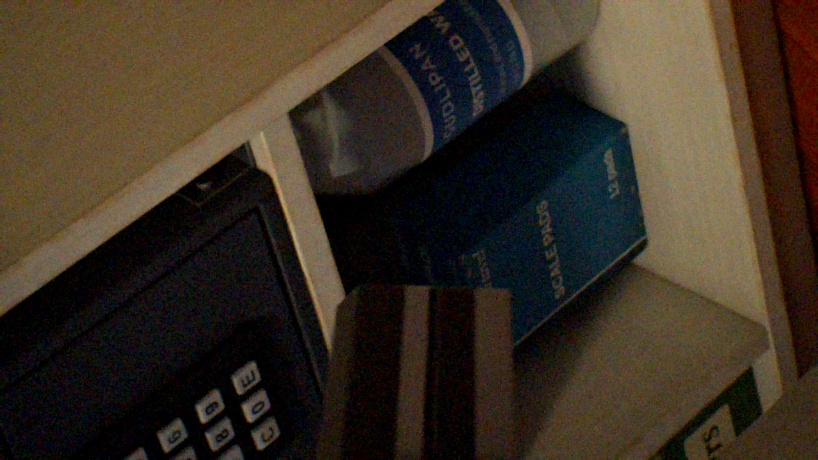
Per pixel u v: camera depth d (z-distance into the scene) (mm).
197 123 1091
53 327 1071
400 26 1153
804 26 1400
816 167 1469
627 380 1450
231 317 1145
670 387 1435
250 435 1167
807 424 784
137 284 1095
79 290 1091
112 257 1108
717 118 1382
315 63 1119
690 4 1341
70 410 1088
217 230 1121
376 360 175
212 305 1133
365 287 188
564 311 1478
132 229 1124
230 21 1166
